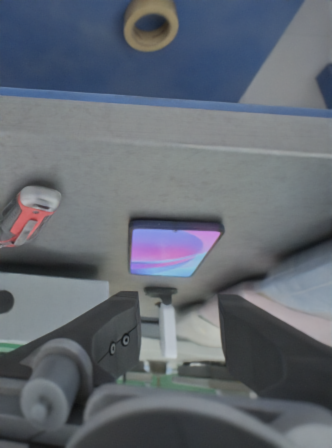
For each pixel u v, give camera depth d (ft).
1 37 2.628
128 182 0.746
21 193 0.759
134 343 0.475
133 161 0.670
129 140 0.619
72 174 0.735
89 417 0.237
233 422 0.185
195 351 2.869
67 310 1.237
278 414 0.204
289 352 0.336
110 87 3.003
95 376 0.315
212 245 0.969
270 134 0.629
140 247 1.047
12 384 0.314
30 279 1.291
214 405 0.196
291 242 0.978
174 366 7.901
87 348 0.368
